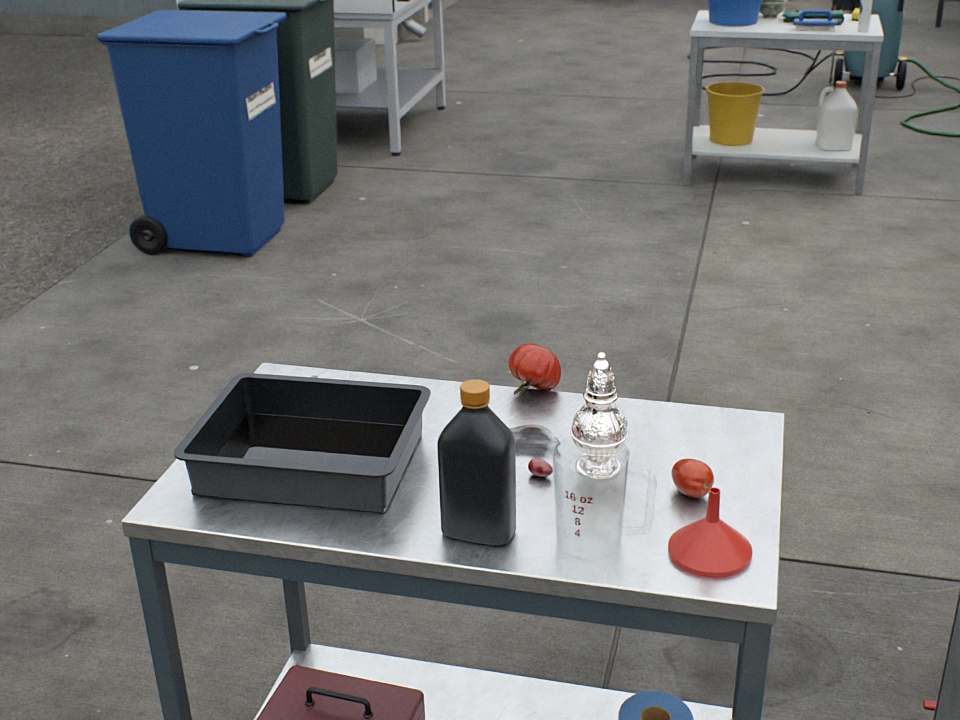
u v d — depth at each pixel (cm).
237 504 168.8
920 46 784.4
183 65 436.0
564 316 417.5
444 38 839.8
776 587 149.3
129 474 330.6
